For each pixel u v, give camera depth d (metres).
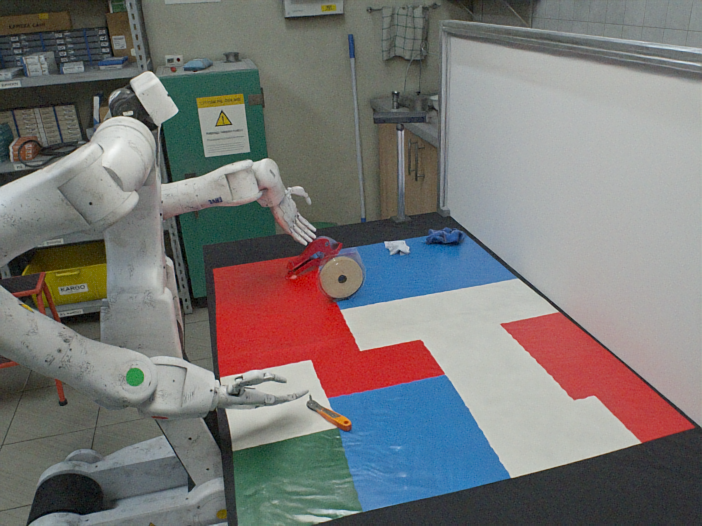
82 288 2.812
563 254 1.411
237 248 1.895
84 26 2.681
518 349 1.308
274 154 3.144
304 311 1.509
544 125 1.406
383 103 3.010
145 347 1.119
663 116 1.036
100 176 0.810
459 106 1.849
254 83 2.540
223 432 1.114
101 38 2.590
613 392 1.158
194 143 2.580
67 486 1.335
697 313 1.028
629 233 1.171
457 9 3.070
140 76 1.056
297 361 1.310
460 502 0.937
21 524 1.810
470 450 1.037
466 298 1.526
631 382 1.183
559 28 2.378
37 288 2.250
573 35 1.214
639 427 1.066
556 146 1.371
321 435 1.092
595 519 0.893
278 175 1.504
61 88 2.761
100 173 0.811
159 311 1.096
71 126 2.713
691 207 1.006
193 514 1.315
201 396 0.997
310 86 3.046
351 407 1.160
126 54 2.631
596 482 0.958
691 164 0.992
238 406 1.049
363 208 3.243
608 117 1.179
